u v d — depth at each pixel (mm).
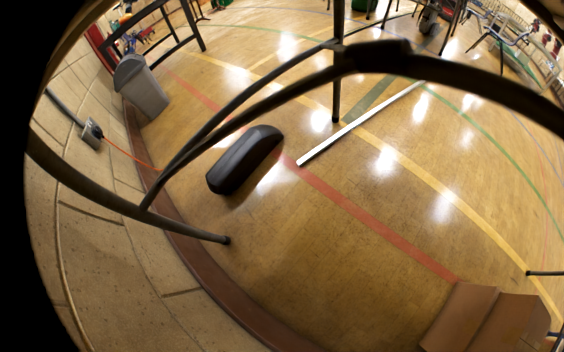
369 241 574
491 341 175
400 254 554
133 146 553
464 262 526
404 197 633
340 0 263
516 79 1302
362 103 805
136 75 508
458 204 618
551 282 352
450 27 818
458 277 504
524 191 638
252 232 580
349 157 693
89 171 190
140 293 165
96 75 342
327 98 815
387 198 631
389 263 544
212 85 888
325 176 662
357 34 1139
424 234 578
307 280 524
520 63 1227
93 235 129
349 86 854
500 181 661
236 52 1042
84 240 98
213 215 598
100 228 161
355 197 633
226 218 596
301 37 1096
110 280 114
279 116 770
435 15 1068
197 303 291
